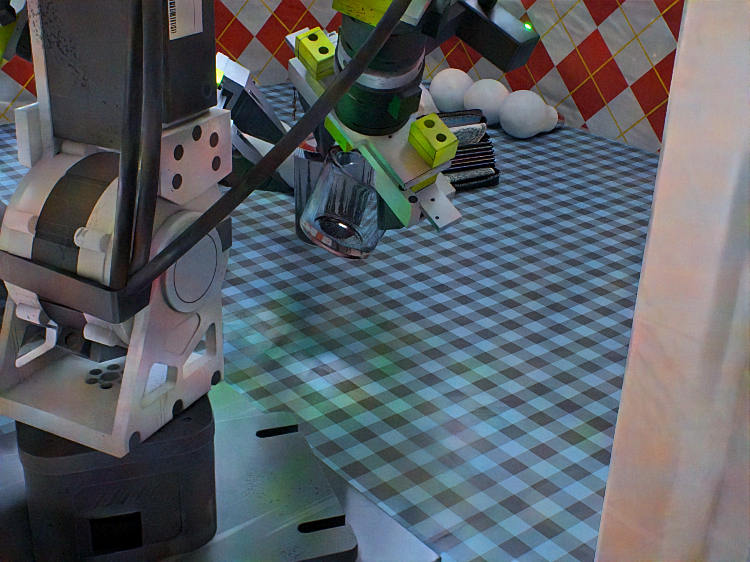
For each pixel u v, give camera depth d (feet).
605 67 4.129
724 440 0.239
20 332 1.496
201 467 1.509
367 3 1.902
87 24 1.333
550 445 2.128
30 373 1.535
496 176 3.592
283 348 2.466
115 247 1.291
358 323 2.602
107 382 1.523
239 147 2.392
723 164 0.208
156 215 1.385
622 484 0.252
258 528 1.612
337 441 2.111
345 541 1.591
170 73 1.317
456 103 4.368
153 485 1.486
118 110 1.364
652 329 0.233
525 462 2.068
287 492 1.700
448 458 2.071
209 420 1.505
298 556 1.555
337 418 2.191
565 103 4.342
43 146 1.447
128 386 1.387
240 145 2.405
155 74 1.191
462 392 2.310
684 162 0.215
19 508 1.635
